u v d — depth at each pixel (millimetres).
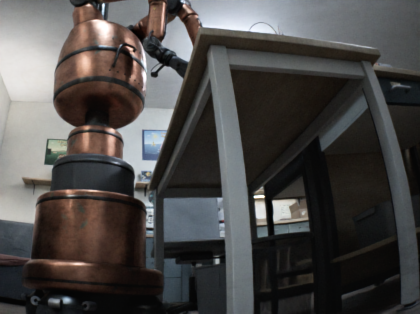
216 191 1701
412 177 1195
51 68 3972
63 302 792
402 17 2921
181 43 3565
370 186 1182
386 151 695
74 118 1455
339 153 1229
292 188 1526
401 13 2876
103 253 956
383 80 954
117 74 1332
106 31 1433
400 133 1098
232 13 3176
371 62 840
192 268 1745
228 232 590
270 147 1307
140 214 1114
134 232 1052
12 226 3457
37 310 803
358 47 819
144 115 4556
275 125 1155
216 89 753
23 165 4083
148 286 973
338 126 1105
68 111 1410
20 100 4566
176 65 1305
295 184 1475
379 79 955
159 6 1404
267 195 1653
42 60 3853
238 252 555
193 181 1626
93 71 1323
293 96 1000
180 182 1638
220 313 979
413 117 988
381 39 3263
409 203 590
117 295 931
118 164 1187
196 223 2105
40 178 3814
